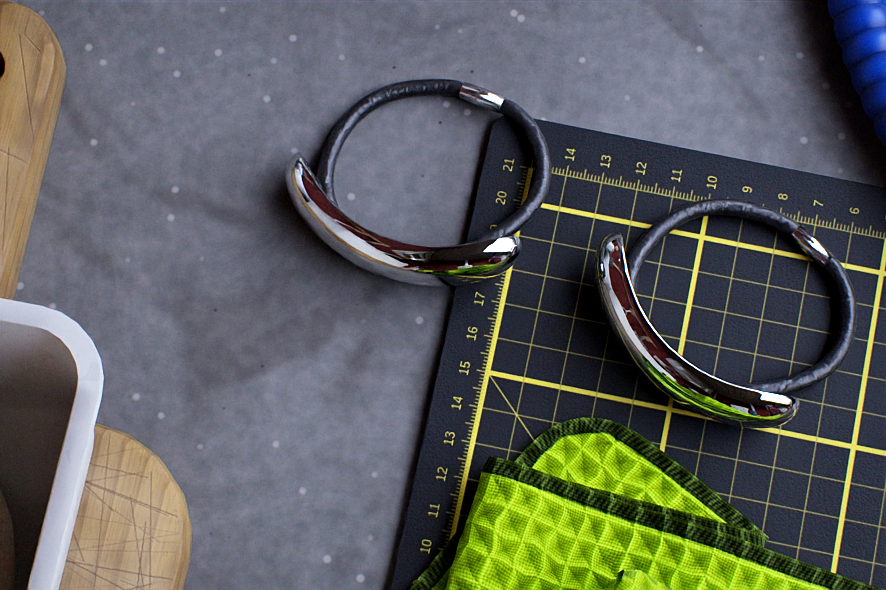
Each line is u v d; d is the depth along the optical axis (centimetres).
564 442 53.5
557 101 56.6
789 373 54.2
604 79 56.8
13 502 51.7
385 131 56.4
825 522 53.2
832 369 53.6
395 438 54.1
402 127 56.4
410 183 56.0
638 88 56.7
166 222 55.7
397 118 56.5
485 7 57.4
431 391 54.4
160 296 55.1
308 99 56.7
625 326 53.0
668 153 55.9
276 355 54.7
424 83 56.3
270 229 55.7
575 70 56.9
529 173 55.7
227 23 57.3
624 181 55.7
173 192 55.9
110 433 52.4
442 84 56.2
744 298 54.8
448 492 53.4
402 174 56.1
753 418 52.4
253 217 55.7
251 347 54.8
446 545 52.7
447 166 56.1
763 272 55.0
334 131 55.9
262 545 53.3
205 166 56.1
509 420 53.9
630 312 52.8
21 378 51.2
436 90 56.3
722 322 54.6
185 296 55.1
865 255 55.1
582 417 53.9
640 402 54.0
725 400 52.3
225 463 53.9
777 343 54.4
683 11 57.4
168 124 56.5
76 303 55.1
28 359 49.5
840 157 56.2
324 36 57.2
